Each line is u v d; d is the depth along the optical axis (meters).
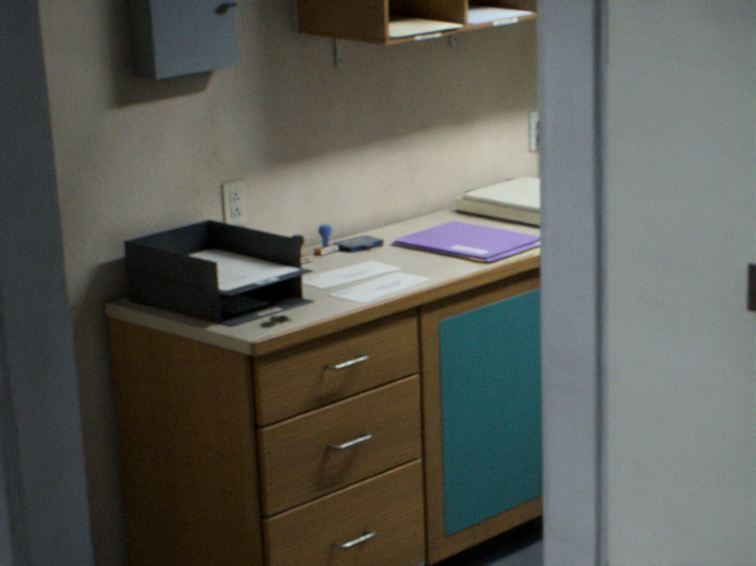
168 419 4.727
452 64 5.484
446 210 5.569
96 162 4.657
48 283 3.692
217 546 4.745
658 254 2.504
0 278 3.615
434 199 5.543
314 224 5.220
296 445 4.657
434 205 5.548
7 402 3.689
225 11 4.756
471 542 5.216
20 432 3.716
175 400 4.693
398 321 4.829
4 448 3.722
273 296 4.784
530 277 5.169
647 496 2.623
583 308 2.655
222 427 4.616
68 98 4.563
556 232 2.663
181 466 4.746
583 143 2.580
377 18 4.846
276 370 4.558
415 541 5.048
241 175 4.997
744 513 2.526
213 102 4.881
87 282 4.710
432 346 4.940
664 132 2.447
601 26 2.527
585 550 2.771
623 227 2.528
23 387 3.700
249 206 5.038
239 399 4.552
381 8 4.829
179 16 4.657
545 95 2.621
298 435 4.655
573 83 2.564
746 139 2.372
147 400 4.756
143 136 4.743
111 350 4.787
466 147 5.597
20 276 3.643
